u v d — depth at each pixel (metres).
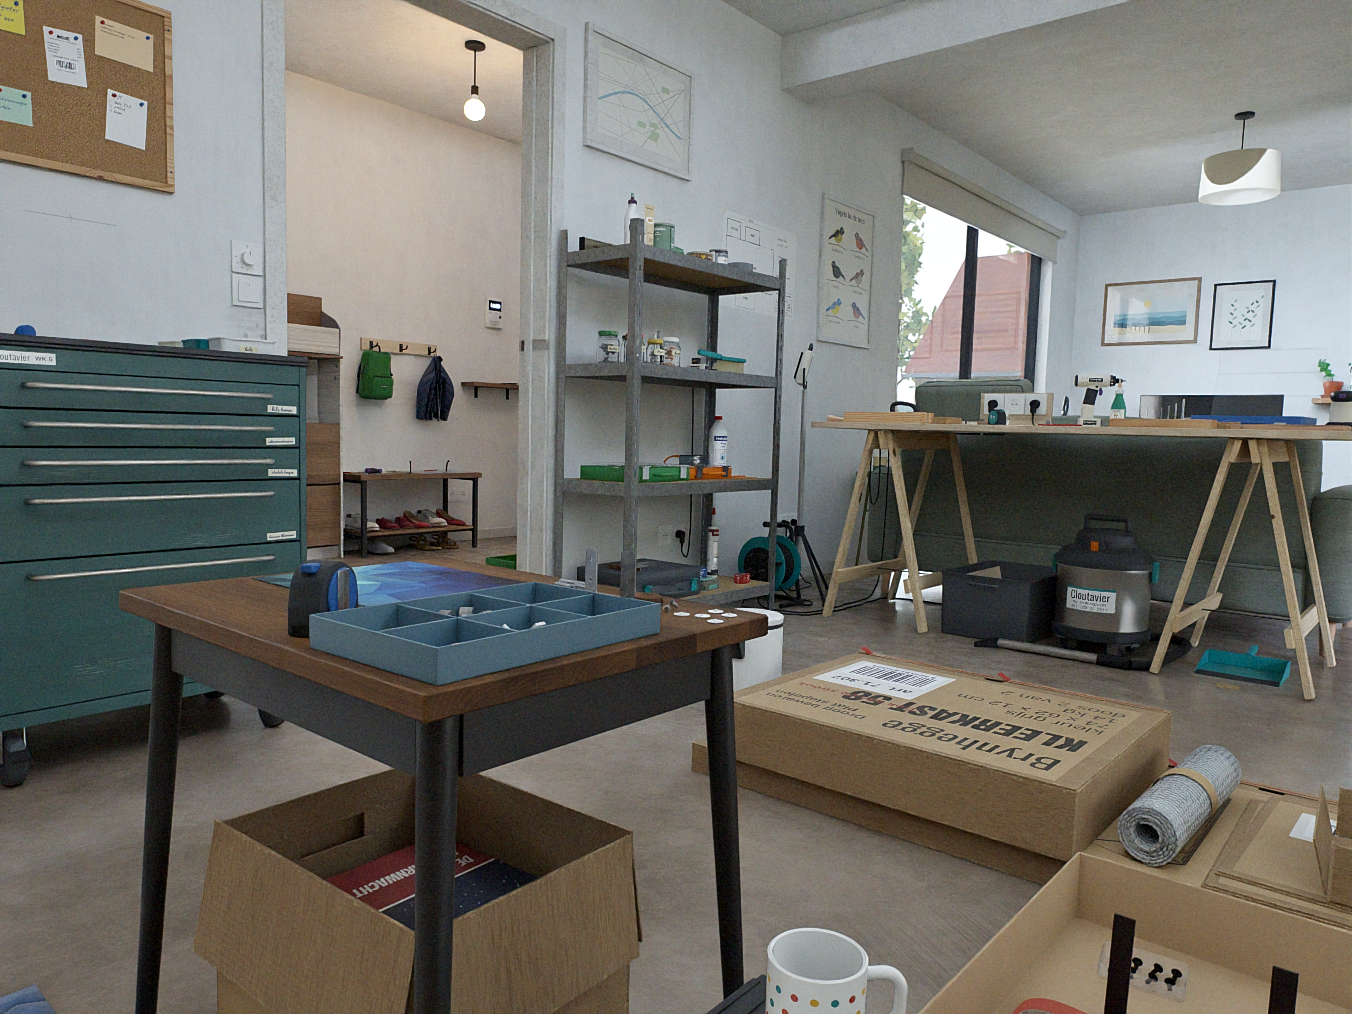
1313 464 3.354
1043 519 3.975
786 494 4.742
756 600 4.219
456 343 5.964
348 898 0.918
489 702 0.748
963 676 2.225
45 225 2.234
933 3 3.927
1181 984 1.304
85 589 1.936
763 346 4.492
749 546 4.159
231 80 2.532
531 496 3.546
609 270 3.597
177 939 1.356
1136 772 1.802
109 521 1.961
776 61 4.394
